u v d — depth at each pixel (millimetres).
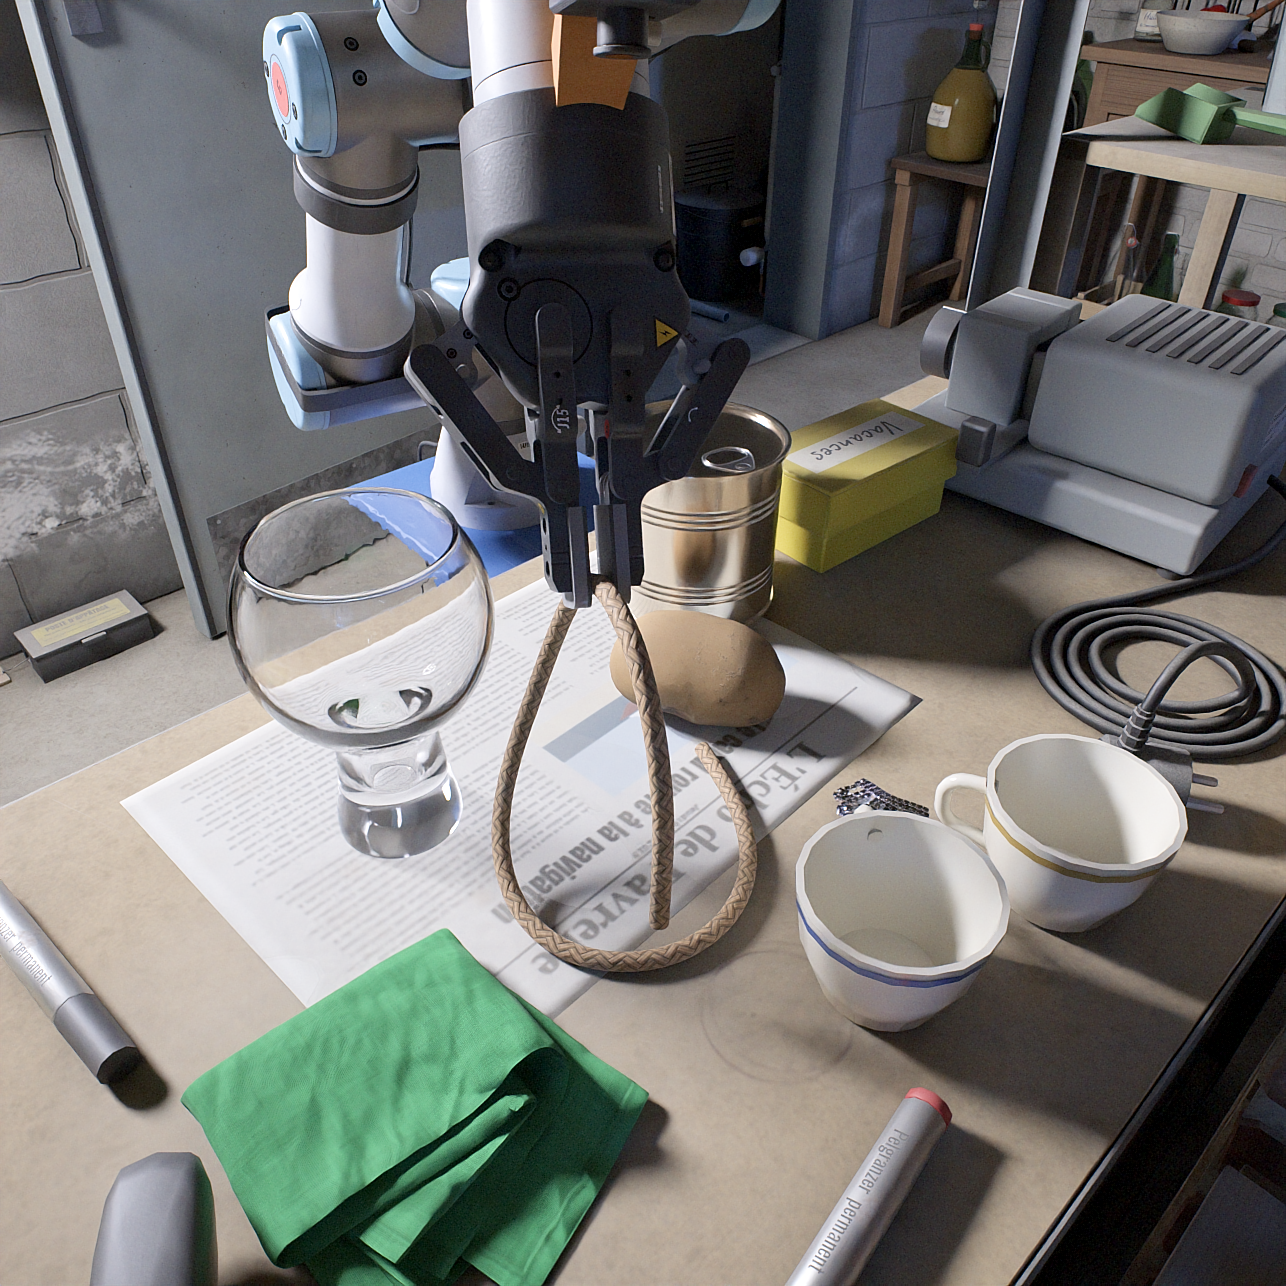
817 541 670
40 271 1591
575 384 378
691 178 3412
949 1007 422
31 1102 385
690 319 395
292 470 1843
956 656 610
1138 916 459
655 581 607
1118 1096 391
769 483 584
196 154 1502
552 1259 342
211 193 1541
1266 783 526
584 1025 414
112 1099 387
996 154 871
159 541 1918
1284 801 516
